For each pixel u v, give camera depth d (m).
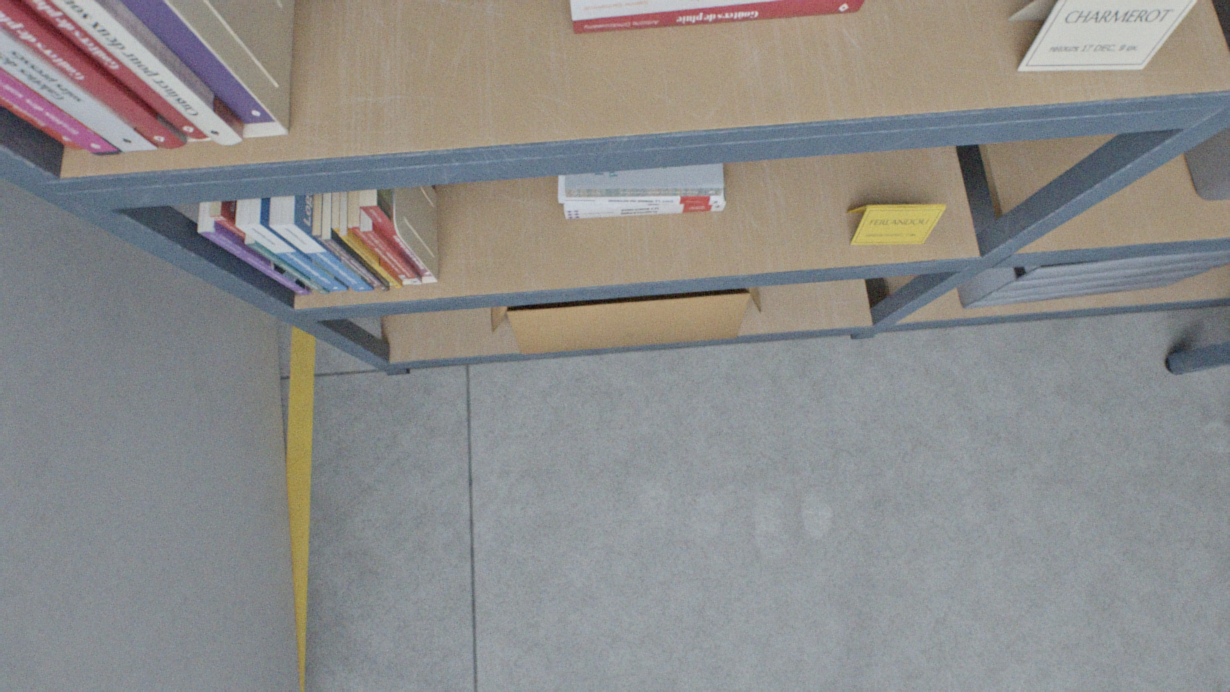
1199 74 0.491
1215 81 0.490
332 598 1.190
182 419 0.959
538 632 1.172
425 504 1.228
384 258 0.755
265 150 0.484
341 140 0.485
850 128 0.492
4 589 0.641
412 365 1.206
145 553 0.837
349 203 0.670
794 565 1.195
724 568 1.195
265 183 0.505
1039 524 1.208
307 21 0.511
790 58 0.498
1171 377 1.271
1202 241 0.840
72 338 0.782
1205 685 1.140
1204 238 0.841
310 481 1.240
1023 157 0.871
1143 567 1.188
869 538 1.205
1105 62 0.487
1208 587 1.179
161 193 0.508
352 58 0.502
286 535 1.195
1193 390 1.264
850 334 1.295
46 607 0.683
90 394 0.794
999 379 1.274
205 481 0.987
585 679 1.153
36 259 0.751
